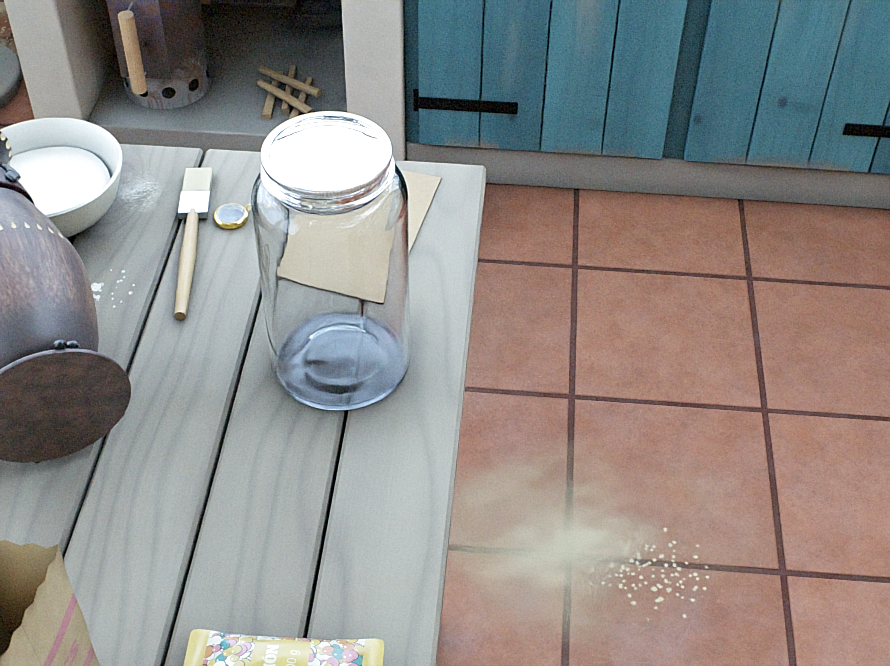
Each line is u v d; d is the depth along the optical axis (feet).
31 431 2.932
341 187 2.751
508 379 6.522
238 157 3.920
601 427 6.305
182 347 3.358
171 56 7.427
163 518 2.974
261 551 2.913
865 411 6.394
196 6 7.388
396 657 2.727
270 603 2.817
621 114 7.112
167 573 2.869
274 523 2.968
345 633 2.767
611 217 7.411
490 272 7.078
